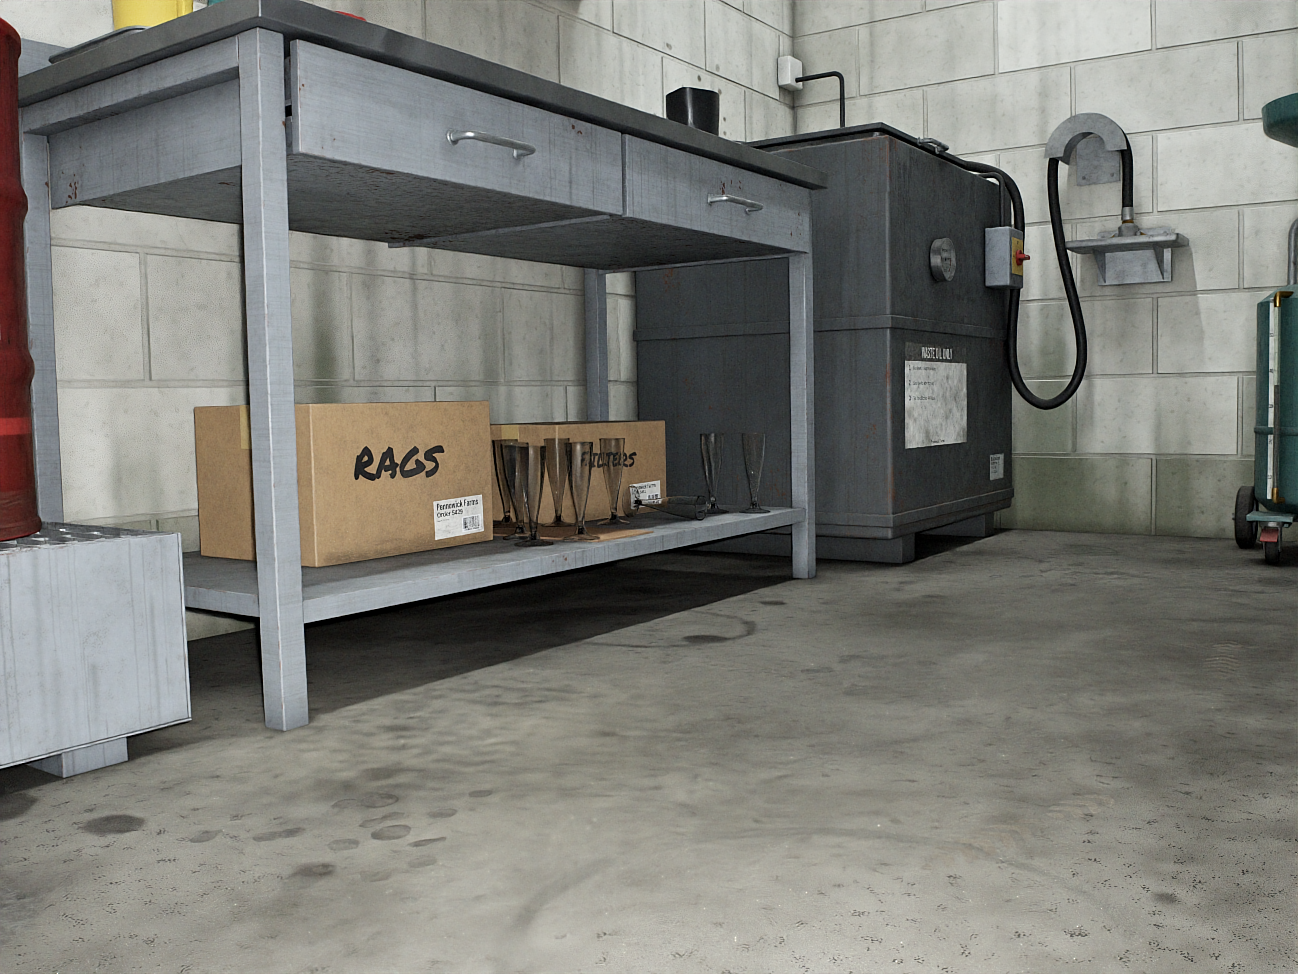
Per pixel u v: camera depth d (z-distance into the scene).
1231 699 1.515
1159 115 3.207
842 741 1.378
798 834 1.084
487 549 1.980
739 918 0.909
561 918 0.915
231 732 1.457
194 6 2.012
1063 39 3.336
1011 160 3.449
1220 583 2.439
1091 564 2.756
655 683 1.682
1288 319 2.647
